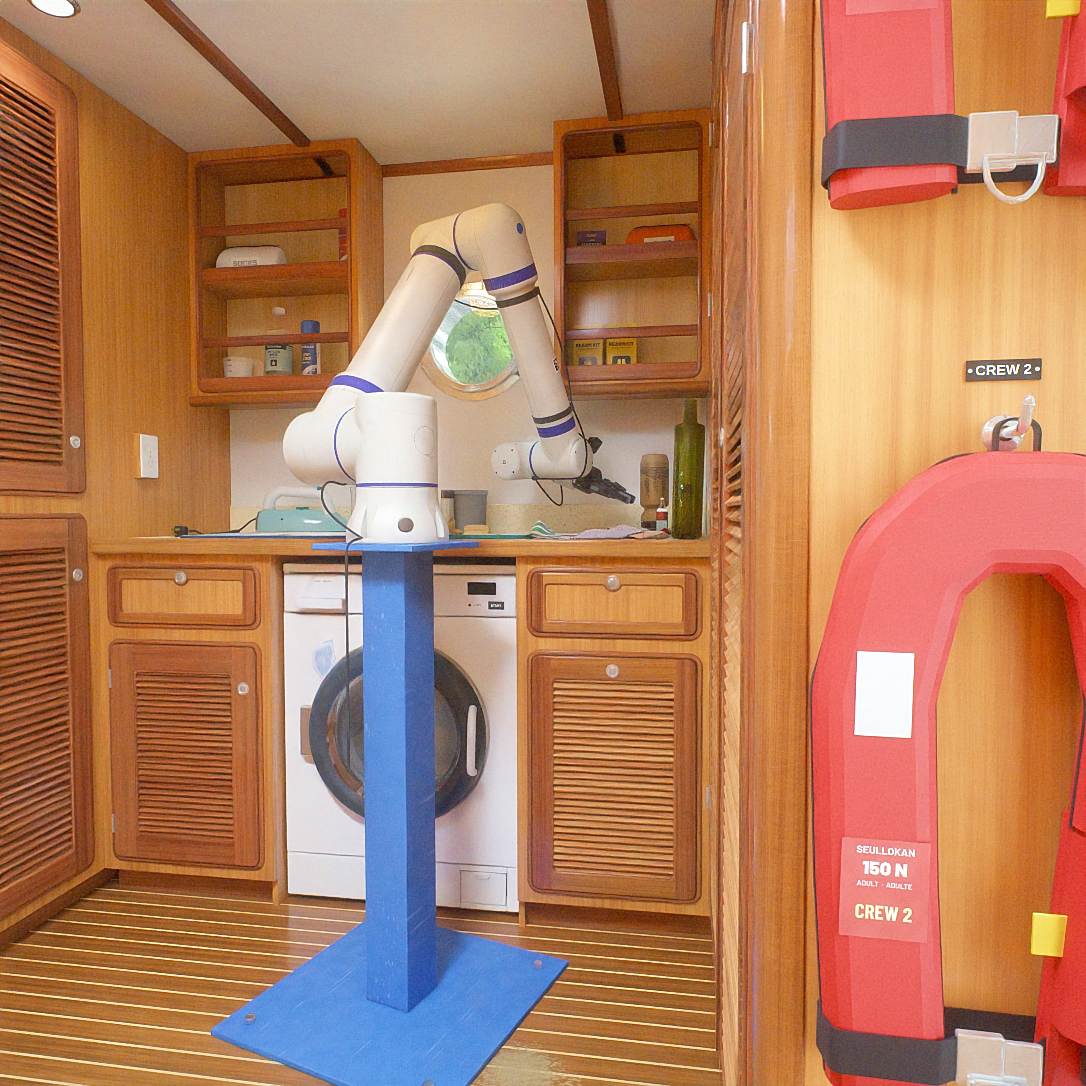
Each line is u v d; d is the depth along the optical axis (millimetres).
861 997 686
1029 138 648
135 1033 1518
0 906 1738
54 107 1880
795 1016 744
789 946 743
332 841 2014
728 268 1169
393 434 1506
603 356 2358
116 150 2103
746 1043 805
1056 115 644
